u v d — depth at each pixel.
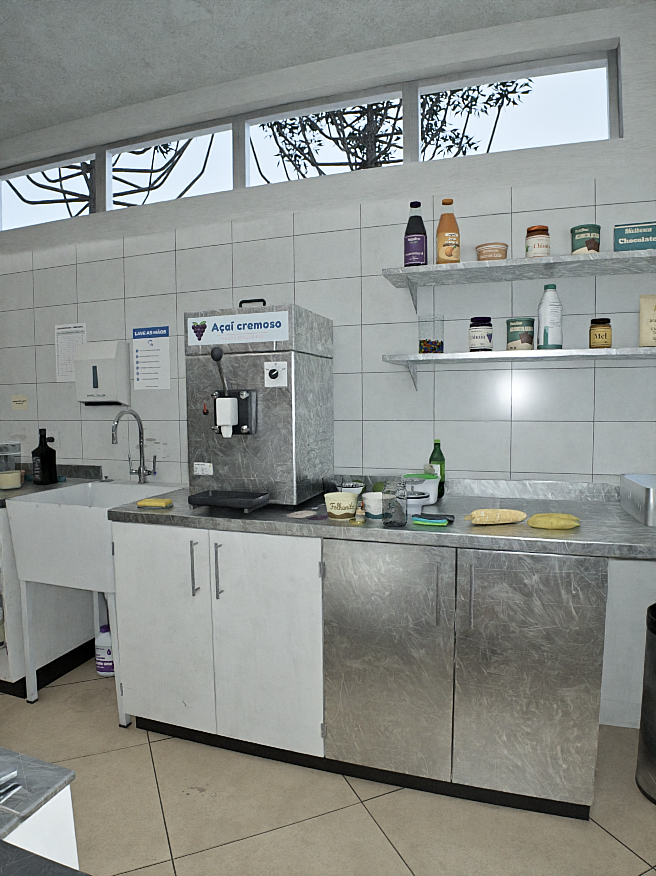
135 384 2.679
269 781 1.818
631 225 1.808
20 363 2.918
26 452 2.949
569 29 1.943
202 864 1.465
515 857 1.470
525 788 1.578
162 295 2.593
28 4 1.842
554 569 1.510
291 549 1.766
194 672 1.927
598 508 1.901
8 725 2.118
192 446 2.044
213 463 2.020
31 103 2.513
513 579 1.548
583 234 1.834
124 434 2.723
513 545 1.533
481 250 1.952
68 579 2.134
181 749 1.993
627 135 1.914
